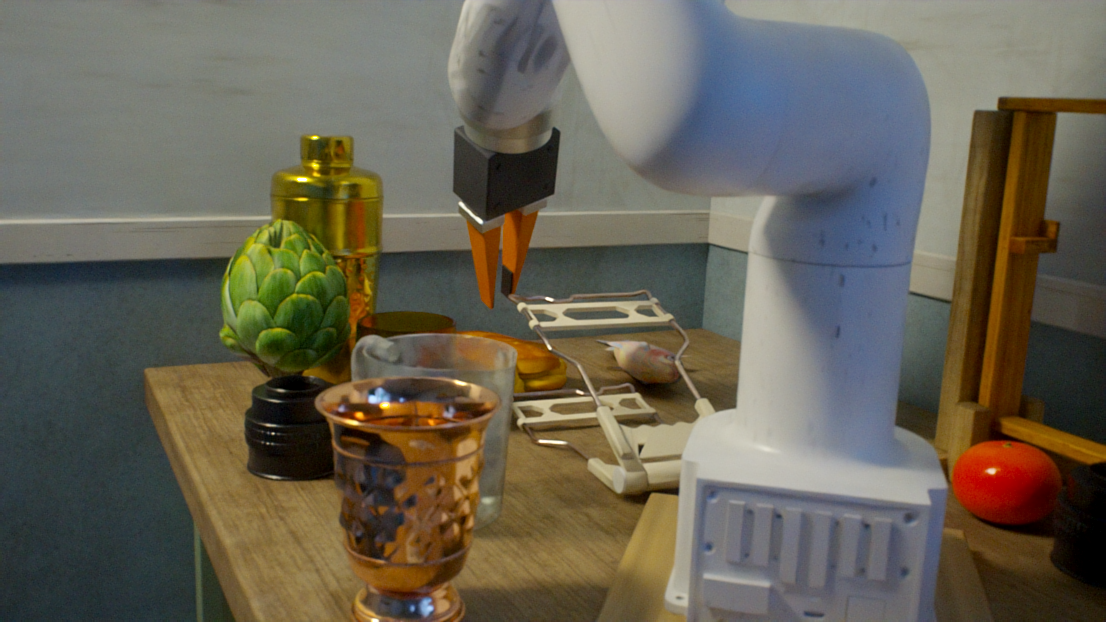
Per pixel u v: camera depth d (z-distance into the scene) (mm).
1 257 926
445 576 520
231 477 728
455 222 1103
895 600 490
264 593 564
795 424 525
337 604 555
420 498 498
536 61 694
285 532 642
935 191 938
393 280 1092
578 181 1162
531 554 624
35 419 970
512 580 590
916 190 510
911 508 480
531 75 702
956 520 700
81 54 927
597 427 869
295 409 718
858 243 503
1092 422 812
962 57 903
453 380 562
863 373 516
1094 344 807
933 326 949
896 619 492
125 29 938
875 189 501
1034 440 733
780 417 528
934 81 932
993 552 652
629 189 1192
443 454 496
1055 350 838
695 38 439
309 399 724
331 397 532
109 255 964
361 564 515
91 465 999
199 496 704
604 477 738
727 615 511
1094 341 807
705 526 505
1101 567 607
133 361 997
